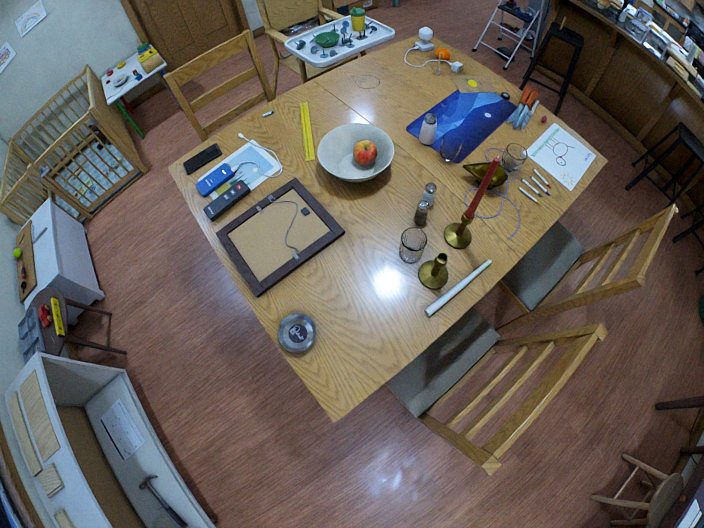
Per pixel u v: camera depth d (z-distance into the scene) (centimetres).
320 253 88.3
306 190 94.2
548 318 151.7
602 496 111.8
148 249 179.7
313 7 142.8
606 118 202.8
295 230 89.8
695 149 116.3
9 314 109.4
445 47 124.7
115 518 95.2
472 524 116.7
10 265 126.2
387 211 92.1
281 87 228.1
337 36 124.6
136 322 162.3
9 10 61.4
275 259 86.8
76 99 188.5
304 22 269.2
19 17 79.7
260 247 88.5
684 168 146.5
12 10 65.1
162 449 123.7
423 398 99.7
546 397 52.7
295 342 78.5
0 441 59.7
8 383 85.8
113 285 172.0
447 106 107.9
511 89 112.3
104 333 160.4
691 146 117.1
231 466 132.8
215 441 137.6
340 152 98.5
